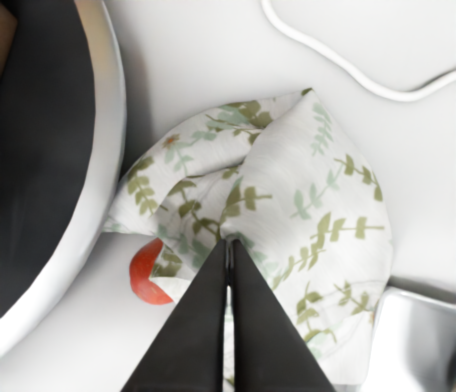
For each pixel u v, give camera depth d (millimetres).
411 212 233
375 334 225
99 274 222
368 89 232
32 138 186
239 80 232
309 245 190
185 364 69
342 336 207
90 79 189
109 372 219
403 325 226
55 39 190
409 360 225
